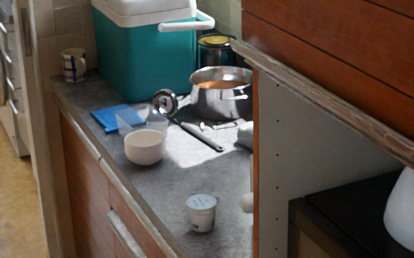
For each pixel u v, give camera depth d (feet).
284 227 4.525
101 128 7.380
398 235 3.832
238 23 8.585
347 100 3.174
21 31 8.632
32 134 9.142
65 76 8.599
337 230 3.983
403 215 3.809
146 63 7.821
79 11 8.706
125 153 6.855
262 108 4.152
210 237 5.526
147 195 6.131
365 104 3.055
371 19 2.901
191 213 5.536
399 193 3.888
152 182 6.333
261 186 4.340
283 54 3.614
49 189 9.500
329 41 3.215
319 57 3.316
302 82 3.365
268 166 4.310
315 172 4.474
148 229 6.119
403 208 3.819
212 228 5.640
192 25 7.827
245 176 6.384
